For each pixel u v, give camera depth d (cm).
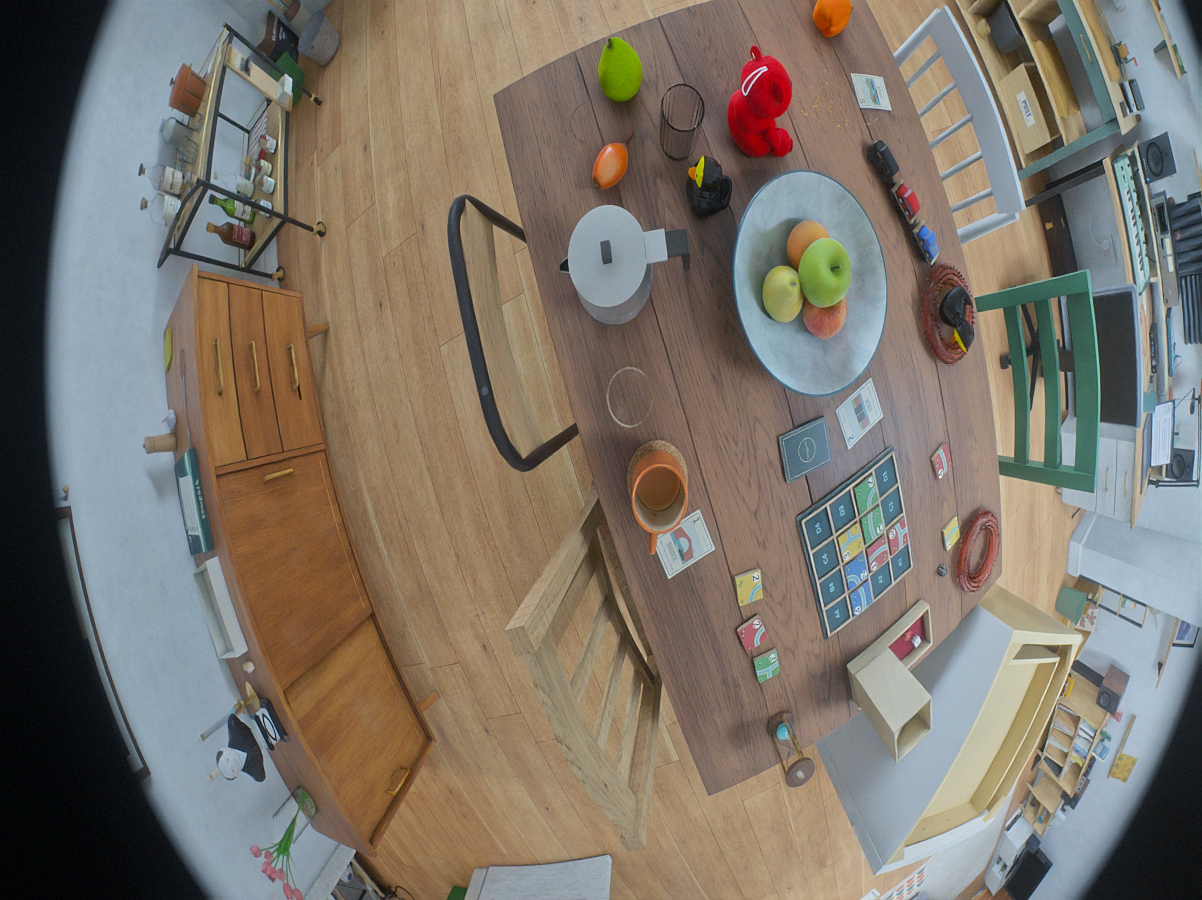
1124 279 86.6
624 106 61.7
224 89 87.3
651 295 61.2
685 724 60.0
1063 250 124.9
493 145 136.4
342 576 103.2
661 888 130.5
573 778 132.2
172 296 61.8
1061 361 92.8
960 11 138.2
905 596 60.5
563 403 134.9
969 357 61.1
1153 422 56.7
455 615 133.5
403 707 107.5
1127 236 60.7
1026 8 82.8
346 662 90.0
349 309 135.5
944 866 127.1
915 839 51.5
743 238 54.5
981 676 50.5
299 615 76.2
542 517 134.2
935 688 63.1
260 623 58.8
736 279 53.2
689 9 62.1
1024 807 126.3
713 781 59.8
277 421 91.2
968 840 127.2
